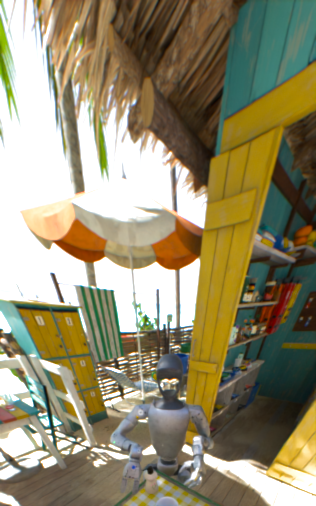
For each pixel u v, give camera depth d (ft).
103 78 4.047
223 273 4.440
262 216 5.779
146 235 4.606
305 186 7.075
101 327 9.045
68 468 6.855
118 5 3.447
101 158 13.245
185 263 7.875
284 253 6.507
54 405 7.858
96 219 4.412
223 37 3.803
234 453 7.727
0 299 5.846
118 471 6.764
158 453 3.097
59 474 6.601
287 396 11.907
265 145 3.517
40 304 6.025
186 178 5.585
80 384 8.064
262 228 4.836
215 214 4.079
